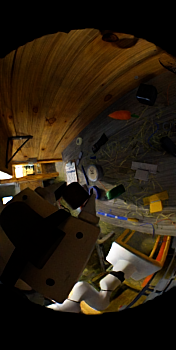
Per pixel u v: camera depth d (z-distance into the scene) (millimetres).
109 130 366
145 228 254
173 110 128
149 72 101
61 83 183
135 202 300
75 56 82
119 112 261
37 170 3709
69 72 142
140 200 282
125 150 318
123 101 269
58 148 768
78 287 142
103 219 471
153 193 237
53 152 847
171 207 177
